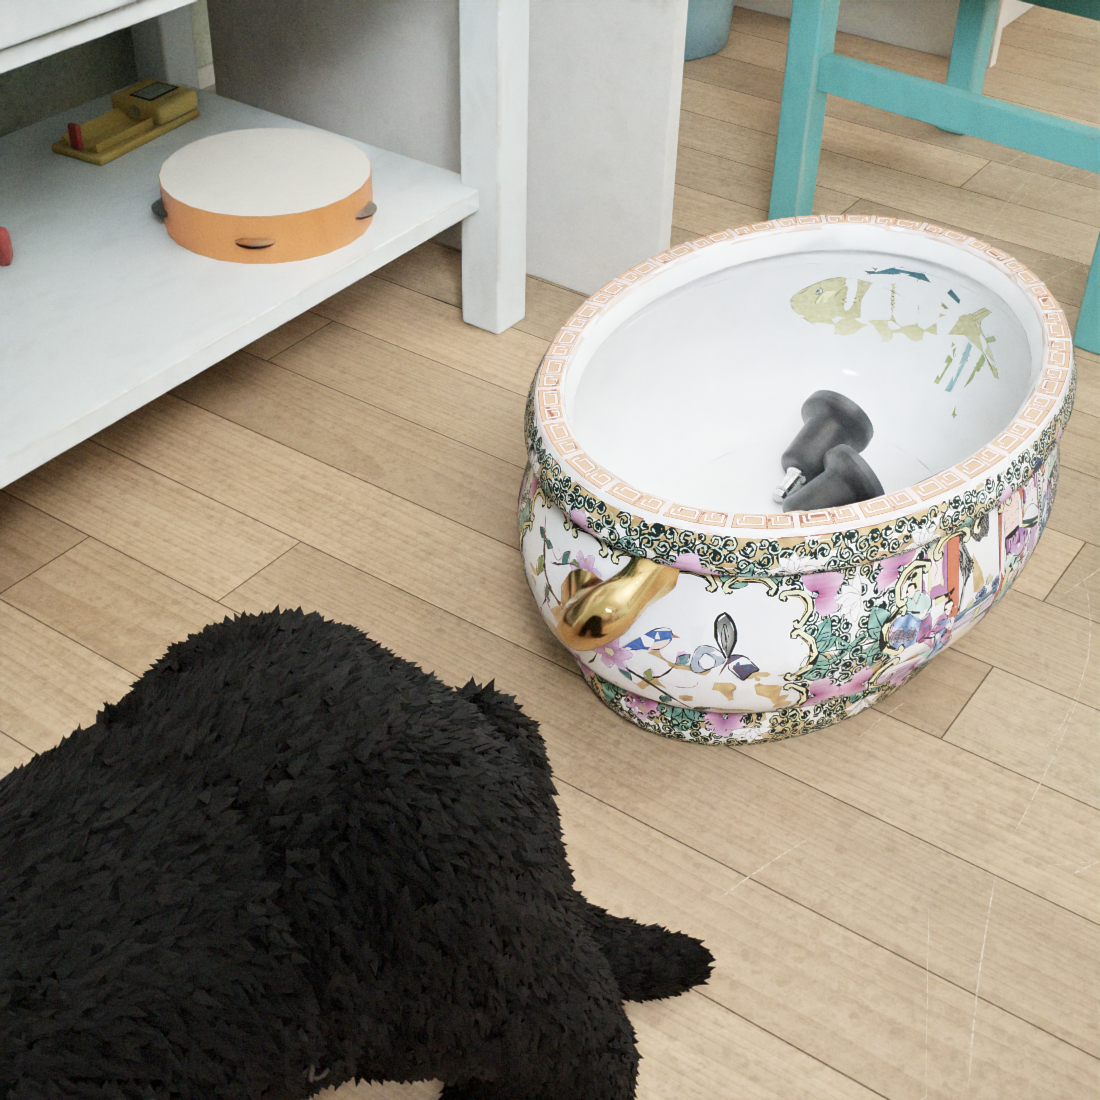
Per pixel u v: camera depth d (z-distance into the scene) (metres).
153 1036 0.505
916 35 1.908
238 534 1.132
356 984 0.554
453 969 0.581
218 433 1.233
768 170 1.637
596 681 0.986
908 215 1.562
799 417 1.203
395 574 1.100
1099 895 0.889
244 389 1.284
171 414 1.252
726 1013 0.822
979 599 0.939
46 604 1.066
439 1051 0.610
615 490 0.864
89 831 0.536
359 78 1.448
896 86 1.364
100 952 0.505
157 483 1.179
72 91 1.457
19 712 0.984
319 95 1.488
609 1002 0.706
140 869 0.527
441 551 1.122
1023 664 1.042
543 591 0.937
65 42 0.885
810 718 0.965
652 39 1.251
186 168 1.219
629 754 0.968
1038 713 1.005
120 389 1.041
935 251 1.118
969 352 1.160
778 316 1.183
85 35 0.895
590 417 1.102
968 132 1.342
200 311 1.124
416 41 1.389
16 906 0.506
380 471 1.197
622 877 0.892
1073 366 0.993
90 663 1.021
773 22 1.983
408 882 0.557
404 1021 0.580
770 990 0.834
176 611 1.064
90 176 1.293
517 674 1.023
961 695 1.017
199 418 1.249
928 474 1.155
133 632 1.046
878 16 1.924
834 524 0.845
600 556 0.890
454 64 1.377
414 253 1.475
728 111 1.757
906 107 1.368
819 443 1.119
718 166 1.642
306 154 1.244
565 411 0.930
